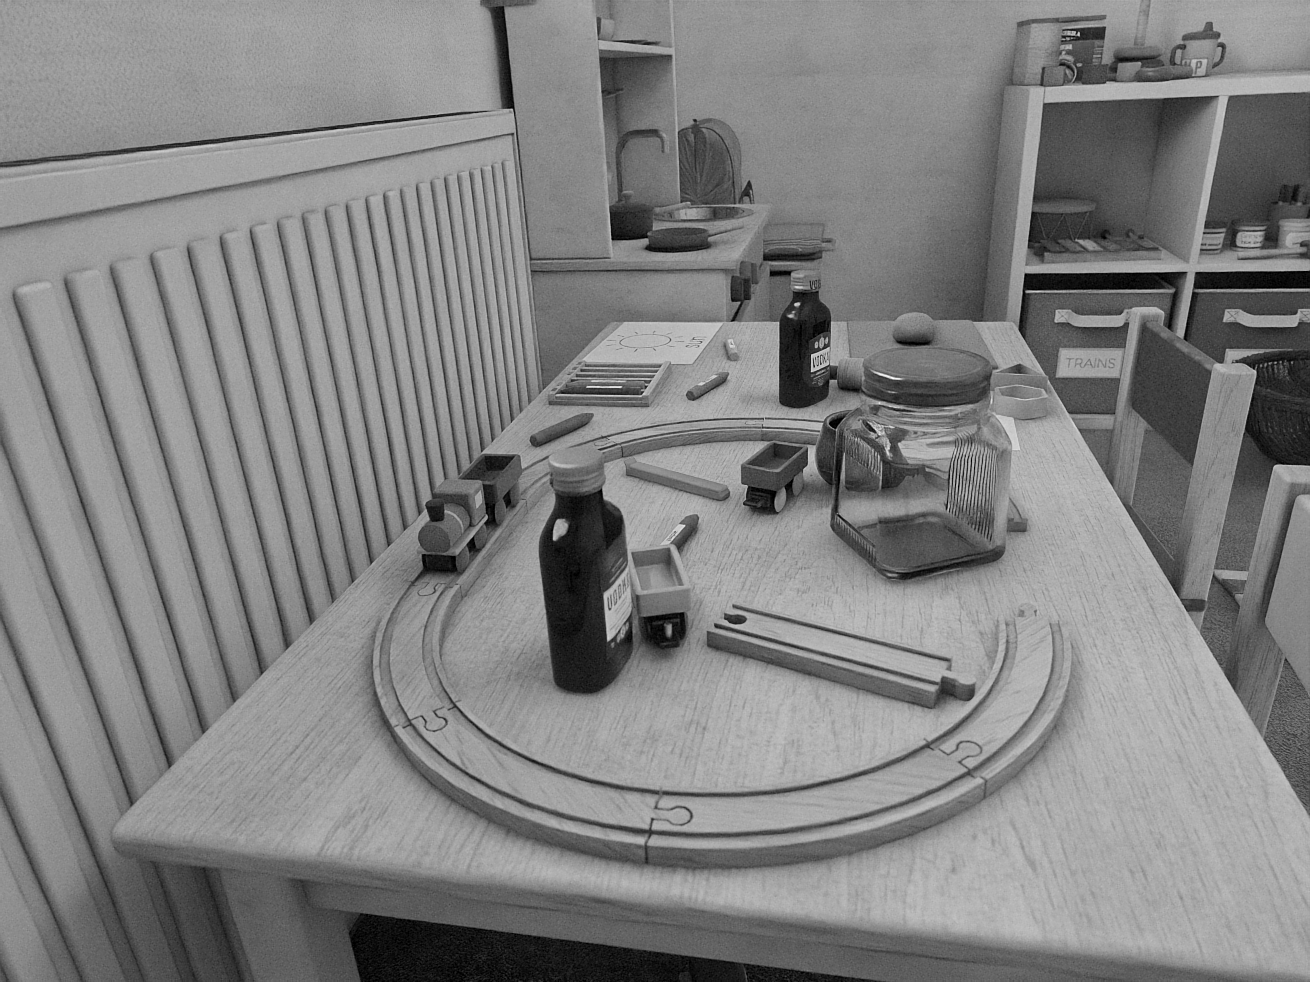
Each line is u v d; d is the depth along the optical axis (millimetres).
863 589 646
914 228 2461
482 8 1260
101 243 514
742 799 451
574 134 1330
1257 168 2235
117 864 533
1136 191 2304
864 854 428
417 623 609
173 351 571
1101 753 483
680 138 2070
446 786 474
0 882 459
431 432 915
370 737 522
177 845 459
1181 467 1965
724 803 445
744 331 1308
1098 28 1950
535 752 504
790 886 413
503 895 429
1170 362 1031
